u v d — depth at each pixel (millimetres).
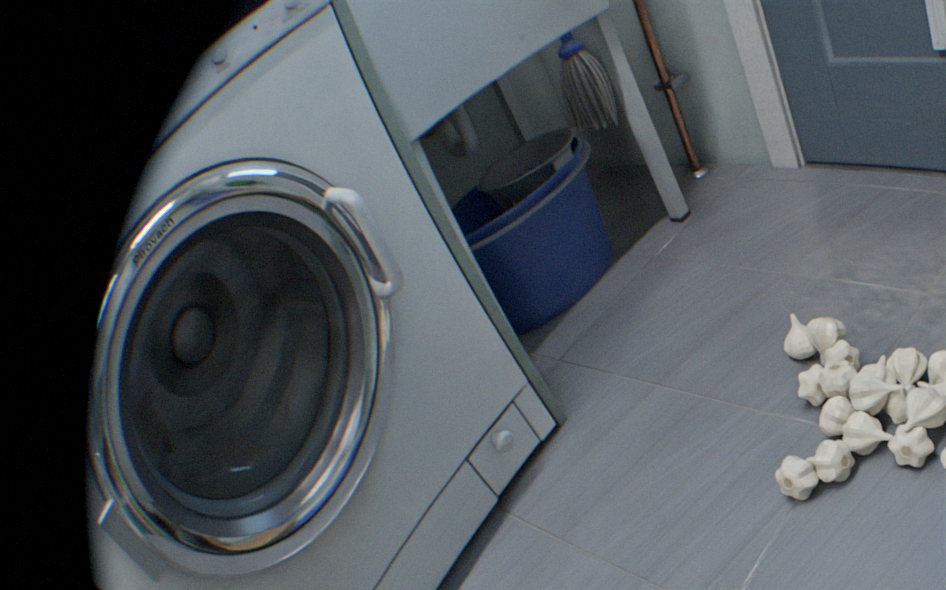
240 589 620
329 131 599
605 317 1310
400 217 748
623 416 1124
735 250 1361
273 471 867
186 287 730
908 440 926
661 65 1379
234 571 581
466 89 884
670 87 1410
